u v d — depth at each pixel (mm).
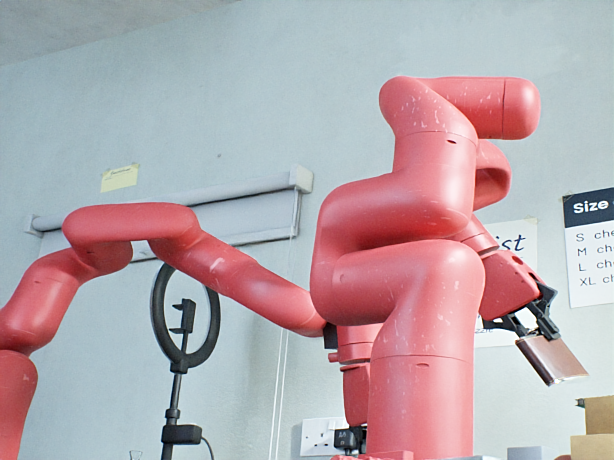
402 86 1276
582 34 2280
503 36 2380
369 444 1074
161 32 2960
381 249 1173
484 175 1652
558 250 2088
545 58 2300
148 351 2483
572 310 2019
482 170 1657
